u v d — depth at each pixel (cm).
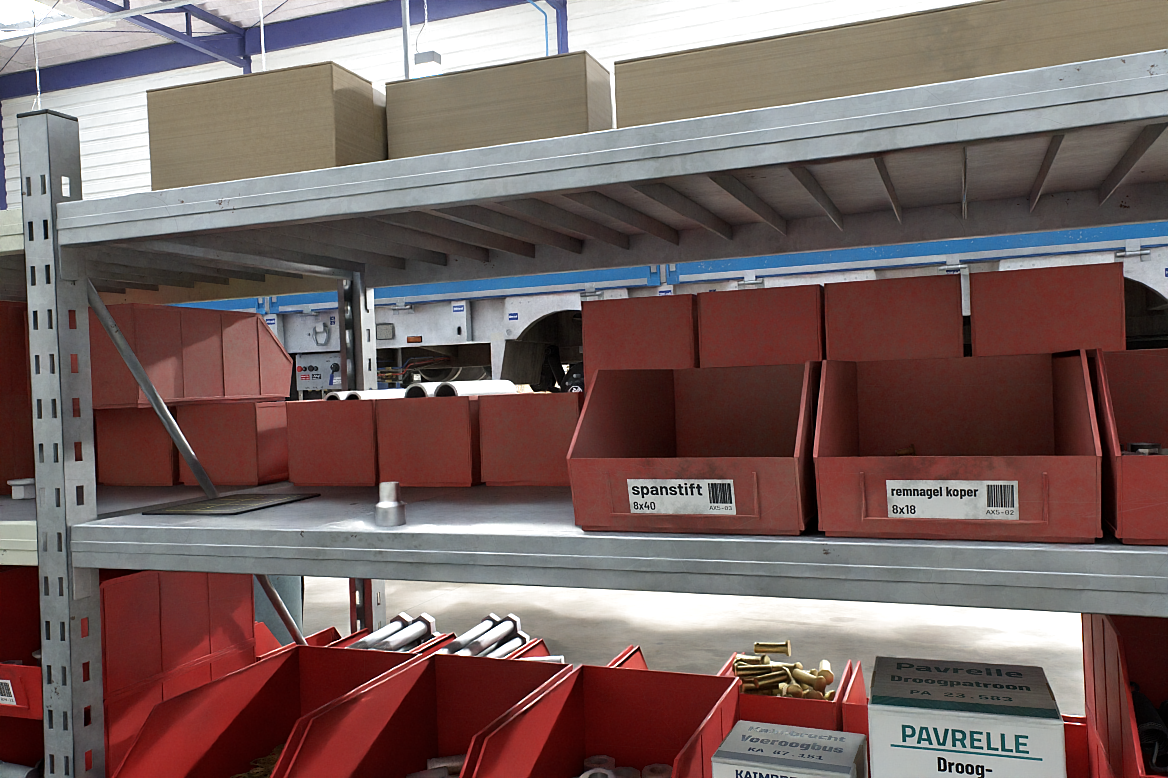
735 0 1414.9
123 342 118.8
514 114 111.3
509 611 725.1
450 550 91.7
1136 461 71.5
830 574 78.8
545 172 87.3
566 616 702.9
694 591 83.1
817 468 79.8
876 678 89.8
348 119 111.6
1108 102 71.1
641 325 123.2
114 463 154.8
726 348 118.8
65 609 109.1
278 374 167.5
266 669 134.7
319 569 97.2
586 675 125.3
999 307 107.7
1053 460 73.4
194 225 101.9
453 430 132.3
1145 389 101.5
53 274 108.6
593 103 110.1
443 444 133.0
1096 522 73.5
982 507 76.0
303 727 110.0
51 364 112.6
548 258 151.5
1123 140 97.4
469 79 113.1
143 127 1821.4
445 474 133.0
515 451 130.2
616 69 95.6
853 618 668.2
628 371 103.8
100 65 1841.7
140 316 139.7
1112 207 123.3
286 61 1702.0
